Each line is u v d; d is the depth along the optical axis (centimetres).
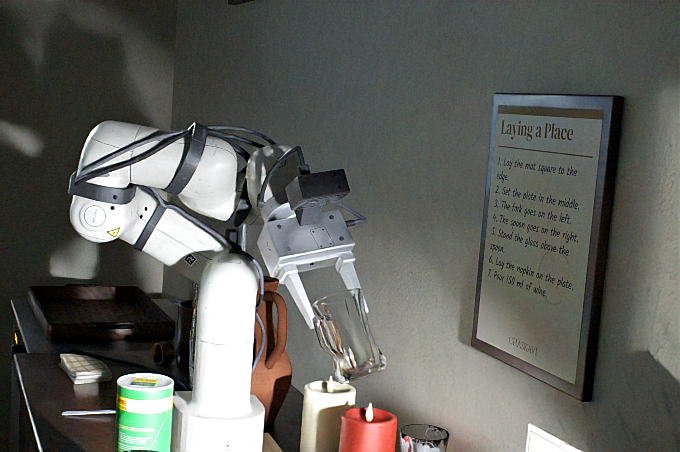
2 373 289.8
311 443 141.5
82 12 284.3
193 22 274.9
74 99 286.8
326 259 130.3
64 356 185.6
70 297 254.3
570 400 108.9
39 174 286.0
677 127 94.3
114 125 133.1
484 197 124.4
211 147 132.5
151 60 293.2
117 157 131.7
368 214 160.9
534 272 113.5
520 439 117.9
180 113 286.8
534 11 117.5
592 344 104.1
